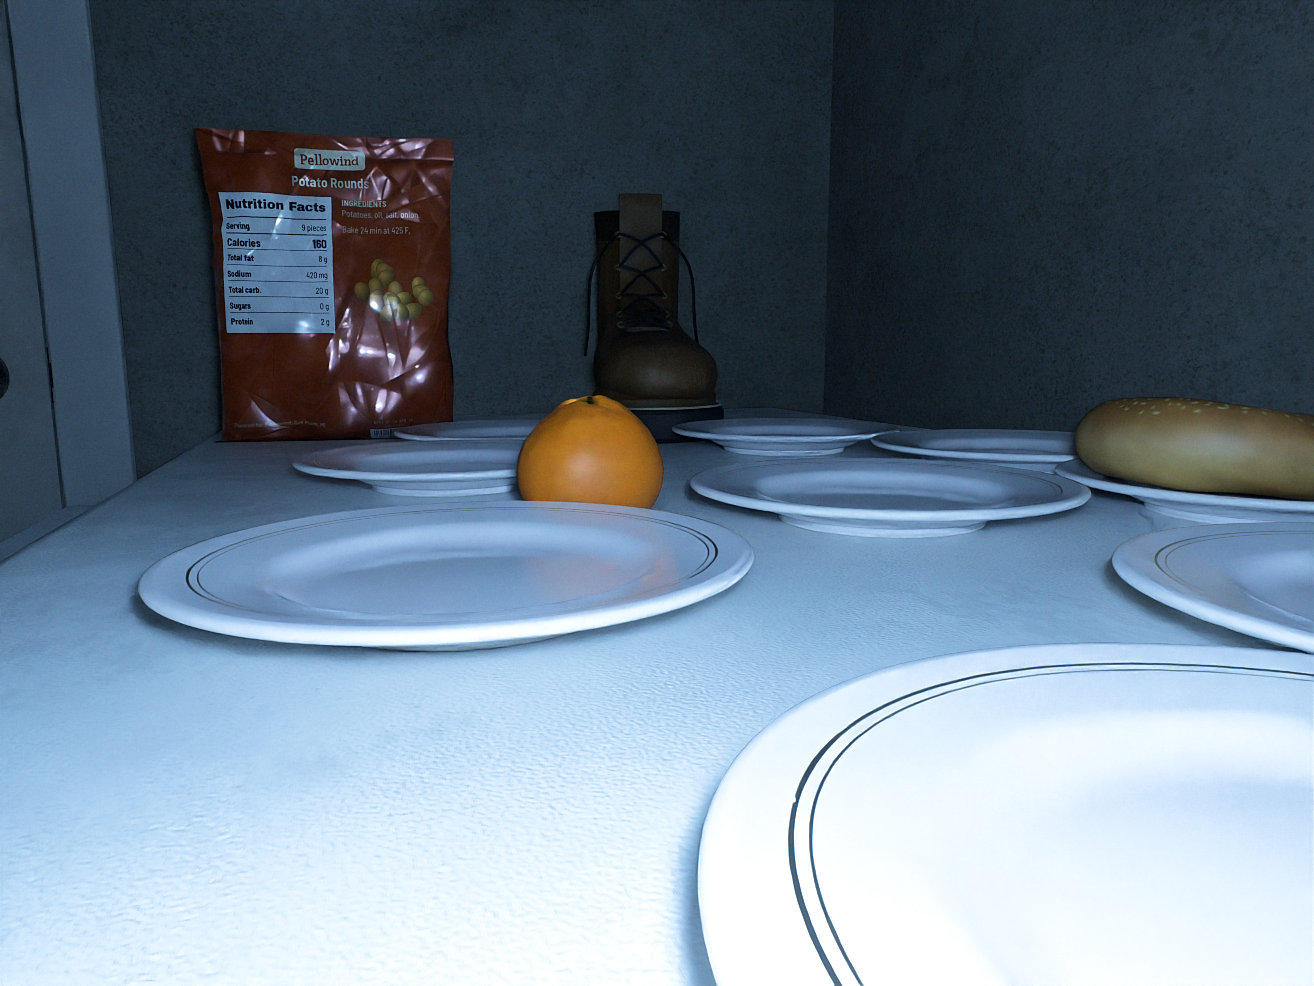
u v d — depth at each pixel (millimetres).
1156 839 122
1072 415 817
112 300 963
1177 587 214
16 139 934
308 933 115
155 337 995
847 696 147
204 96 978
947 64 962
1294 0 617
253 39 984
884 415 1106
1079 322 804
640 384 701
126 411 982
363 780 155
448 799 148
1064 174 813
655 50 1114
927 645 224
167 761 163
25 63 914
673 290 911
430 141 731
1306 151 612
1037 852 119
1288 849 120
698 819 142
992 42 895
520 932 115
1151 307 732
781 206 1191
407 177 728
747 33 1145
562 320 1125
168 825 141
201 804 148
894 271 1071
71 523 393
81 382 965
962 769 130
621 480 346
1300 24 613
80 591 278
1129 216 748
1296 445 339
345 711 185
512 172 1083
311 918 118
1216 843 121
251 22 982
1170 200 711
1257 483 347
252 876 127
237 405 727
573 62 1087
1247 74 649
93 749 168
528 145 1084
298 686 199
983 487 404
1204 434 348
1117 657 167
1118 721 148
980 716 145
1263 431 341
